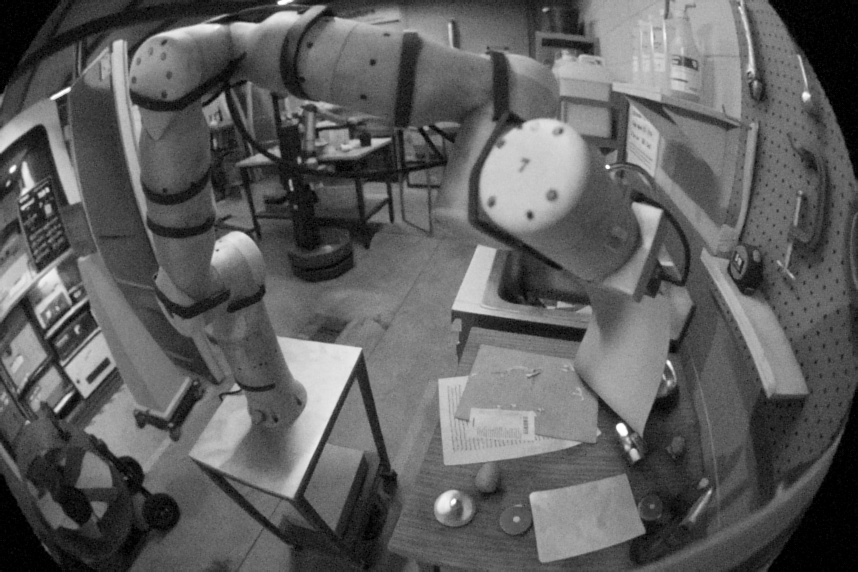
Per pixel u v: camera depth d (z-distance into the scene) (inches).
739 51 12.01
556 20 77.41
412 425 63.26
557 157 8.96
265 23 11.29
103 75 34.86
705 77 20.58
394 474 52.47
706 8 14.86
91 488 31.42
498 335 33.03
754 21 7.54
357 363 36.34
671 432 21.05
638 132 45.99
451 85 12.33
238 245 23.17
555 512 18.06
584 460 20.97
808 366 8.03
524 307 34.88
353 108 13.96
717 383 19.53
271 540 43.22
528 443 22.93
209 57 11.11
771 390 8.63
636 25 37.98
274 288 106.88
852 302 4.17
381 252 121.58
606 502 17.78
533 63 12.36
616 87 32.16
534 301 48.13
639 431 19.55
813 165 6.98
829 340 6.32
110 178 46.47
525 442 23.04
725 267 16.93
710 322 22.66
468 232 13.49
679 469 18.16
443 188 13.49
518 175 9.89
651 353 18.55
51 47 34.22
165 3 81.69
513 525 17.51
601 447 21.57
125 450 53.91
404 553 17.13
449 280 104.08
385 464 49.22
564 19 75.88
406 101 12.58
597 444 21.85
